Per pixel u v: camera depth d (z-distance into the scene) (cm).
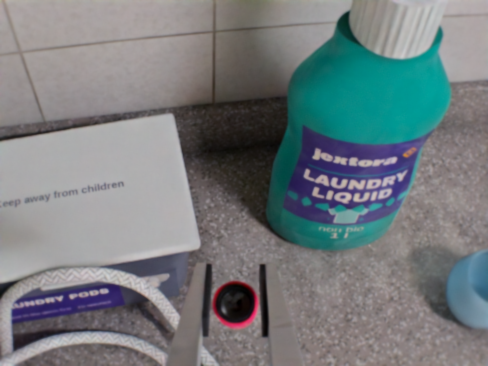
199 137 58.4
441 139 62.1
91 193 45.7
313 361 50.2
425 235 56.4
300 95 40.3
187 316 19.1
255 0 46.3
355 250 55.5
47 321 51.4
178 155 47.6
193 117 55.7
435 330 51.6
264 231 56.3
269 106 56.1
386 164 43.9
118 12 45.3
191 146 59.4
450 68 56.4
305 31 49.9
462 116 61.6
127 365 49.7
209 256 54.9
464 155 61.1
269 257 55.0
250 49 50.8
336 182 45.7
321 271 54.4
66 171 46.6
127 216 44.8
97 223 44.4
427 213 57.6
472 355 50.4
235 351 50.5
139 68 50.8
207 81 53.5
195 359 17.2
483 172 60.1
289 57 52.3
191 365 17.0
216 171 59.5
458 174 59.9
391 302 52.9
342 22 36.9
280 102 56.4
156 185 46.2
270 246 55.6
